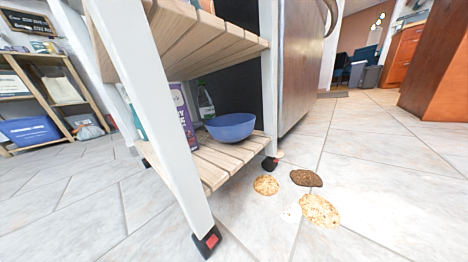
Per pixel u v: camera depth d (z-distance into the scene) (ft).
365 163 1.392
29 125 3.606
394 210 0.889
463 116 1.966
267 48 0.921
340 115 3.232
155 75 0.379
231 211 1.044
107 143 3.525
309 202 1.001
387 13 12.117
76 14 1.171
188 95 2.166
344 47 14.891
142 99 0.364
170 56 0.811
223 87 1.990
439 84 2.001
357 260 0.674
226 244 0.823
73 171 2.126
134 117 1.496
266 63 0.997
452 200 0.904
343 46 14.914
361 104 4.092
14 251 0.957
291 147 1.952
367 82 7.683
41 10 4.072
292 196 1.106
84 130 4.062
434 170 1.179
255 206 1.059
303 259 0.705
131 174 1.798
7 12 3.665
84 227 1.077
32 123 3.636
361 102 4.377
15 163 2.901
